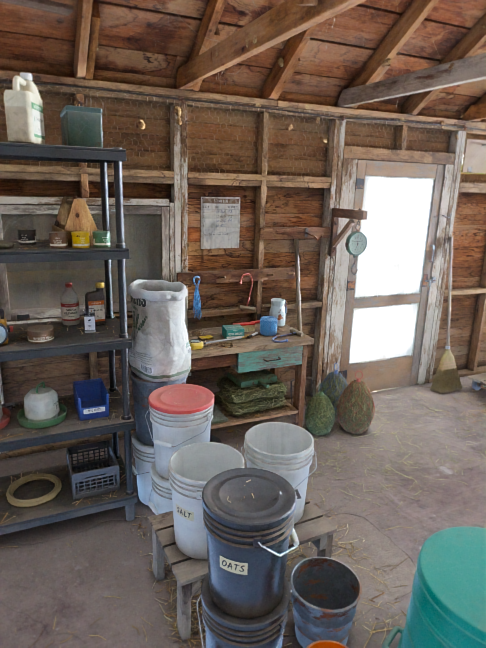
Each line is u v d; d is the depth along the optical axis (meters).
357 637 2.004
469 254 4.605
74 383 2.641
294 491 1.665
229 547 1.540
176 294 2.446
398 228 4.093
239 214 3.551
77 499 2.564
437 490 3.004
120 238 2.264
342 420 3.655
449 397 4.369
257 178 3.446
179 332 2.518
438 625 1.512
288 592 1.733
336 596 2.070
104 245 2.277
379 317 4.250
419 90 2.876
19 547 2.442
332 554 2.448
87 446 2.822
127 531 2.574
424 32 3.193
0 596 2.153
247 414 3.416
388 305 4.241
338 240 3.733
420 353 4.550
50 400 2.414
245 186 3.522
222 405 3.543
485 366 5.058
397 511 2.796
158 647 1.936
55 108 2.907
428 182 4.103
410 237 4.170
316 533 2.155
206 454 2.166
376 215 3.968
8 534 2.529
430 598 1.545
